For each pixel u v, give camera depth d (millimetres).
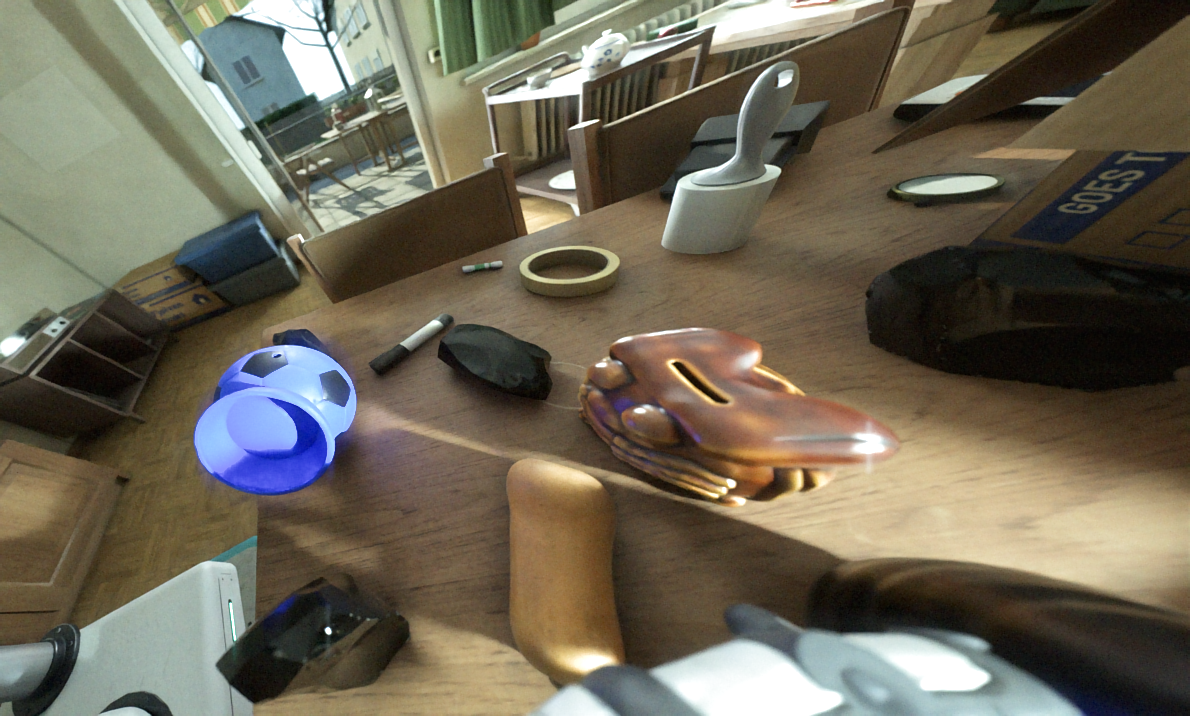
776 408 146
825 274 284
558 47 1695
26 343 1337
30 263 2035
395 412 348
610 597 169
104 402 1526
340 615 175
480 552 228
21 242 2064
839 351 237
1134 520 146
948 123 250
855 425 134
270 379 282
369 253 604
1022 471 168
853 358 231
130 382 1755
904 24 413
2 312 1718
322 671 171
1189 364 157
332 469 324
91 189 1970
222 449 269
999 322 181
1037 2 1315
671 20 1567
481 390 328
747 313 284
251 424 266
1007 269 171
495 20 1440
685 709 71
